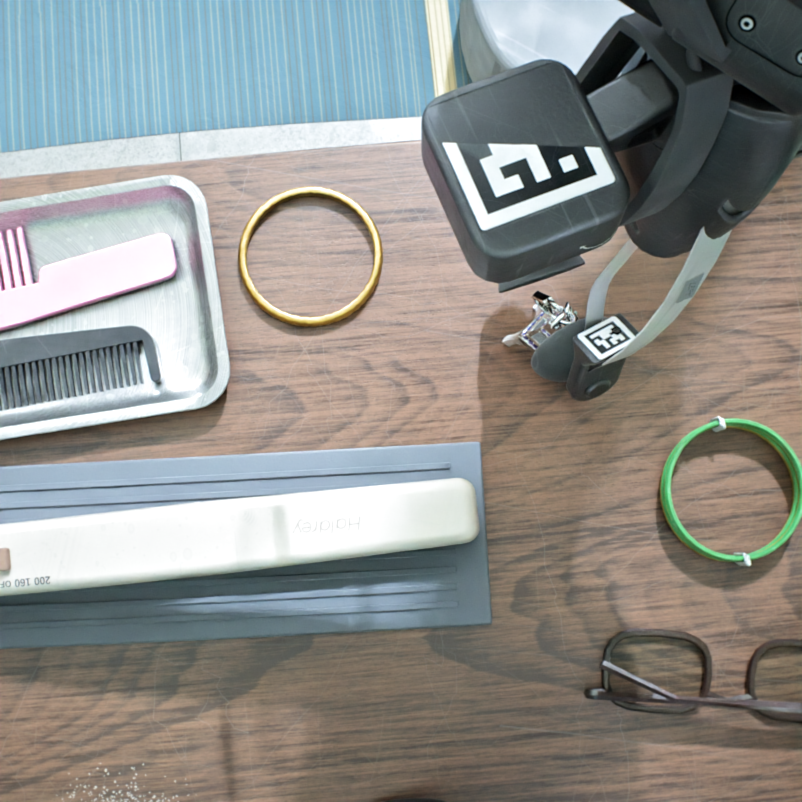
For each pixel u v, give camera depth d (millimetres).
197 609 538
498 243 319
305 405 553
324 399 553
